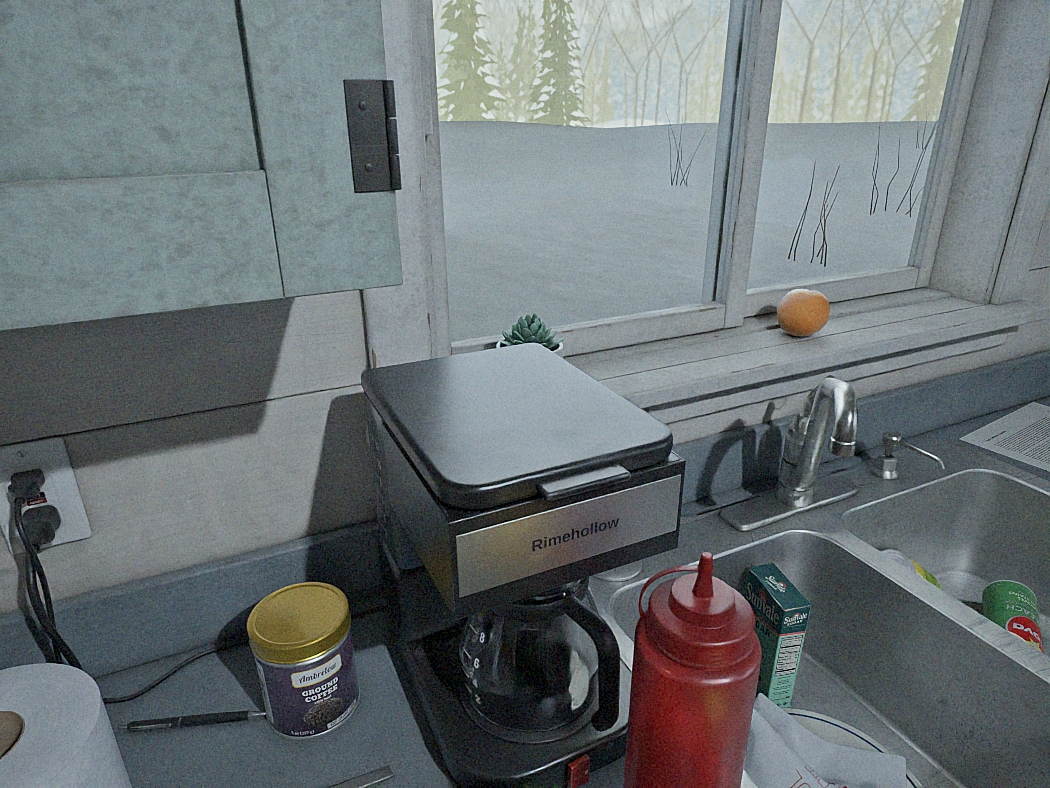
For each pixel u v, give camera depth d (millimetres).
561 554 518
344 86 362
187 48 334
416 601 698
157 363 669
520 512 487
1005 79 1137
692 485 1035
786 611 855
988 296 1230
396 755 645
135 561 730
